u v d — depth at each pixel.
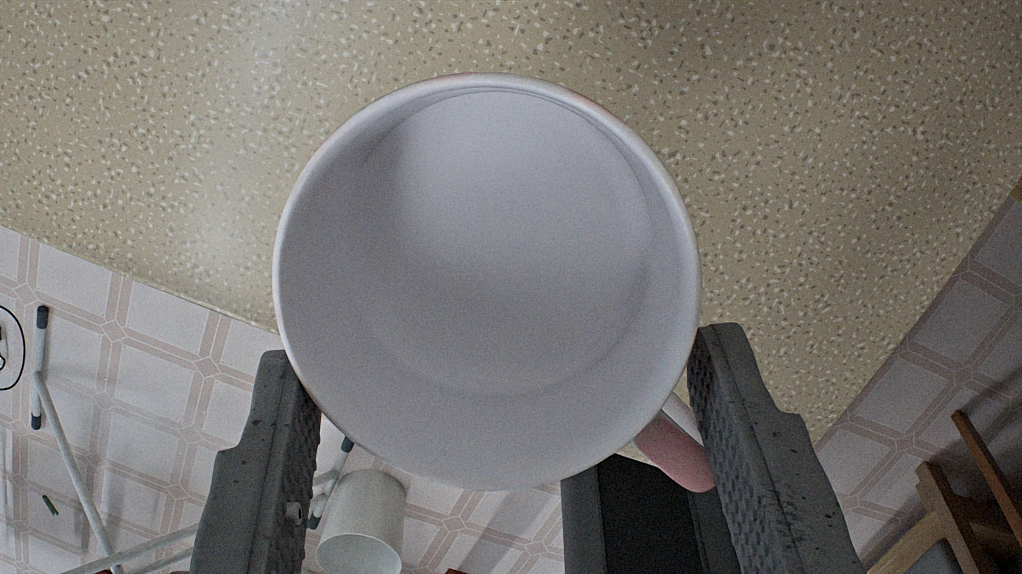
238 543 0.139
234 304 0.469
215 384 1.667
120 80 0.394
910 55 0.379
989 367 1.617
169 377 1.661
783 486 0.146
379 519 1.659
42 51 0.384
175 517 1.911
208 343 1.608
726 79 0.391
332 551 1.729
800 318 0.467
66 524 1.960
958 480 1.812
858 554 1.956
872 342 0.477
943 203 0.424
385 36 0.383
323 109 0.403
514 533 1.897
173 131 0.410
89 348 1.625
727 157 0.414
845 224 0.433
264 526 0.143
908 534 1.717
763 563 0.144
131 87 0.396
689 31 0.378
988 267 1.479
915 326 1.559
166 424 1.736
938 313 1.541
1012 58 0.376
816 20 0.372
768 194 0.424
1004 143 0.402
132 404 1.707
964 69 0.381
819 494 0.144
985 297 1.518
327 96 0.400
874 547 1.943
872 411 1.683
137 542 1.979
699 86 0.393
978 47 0.374
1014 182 0.415
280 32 0.381
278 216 0.437
